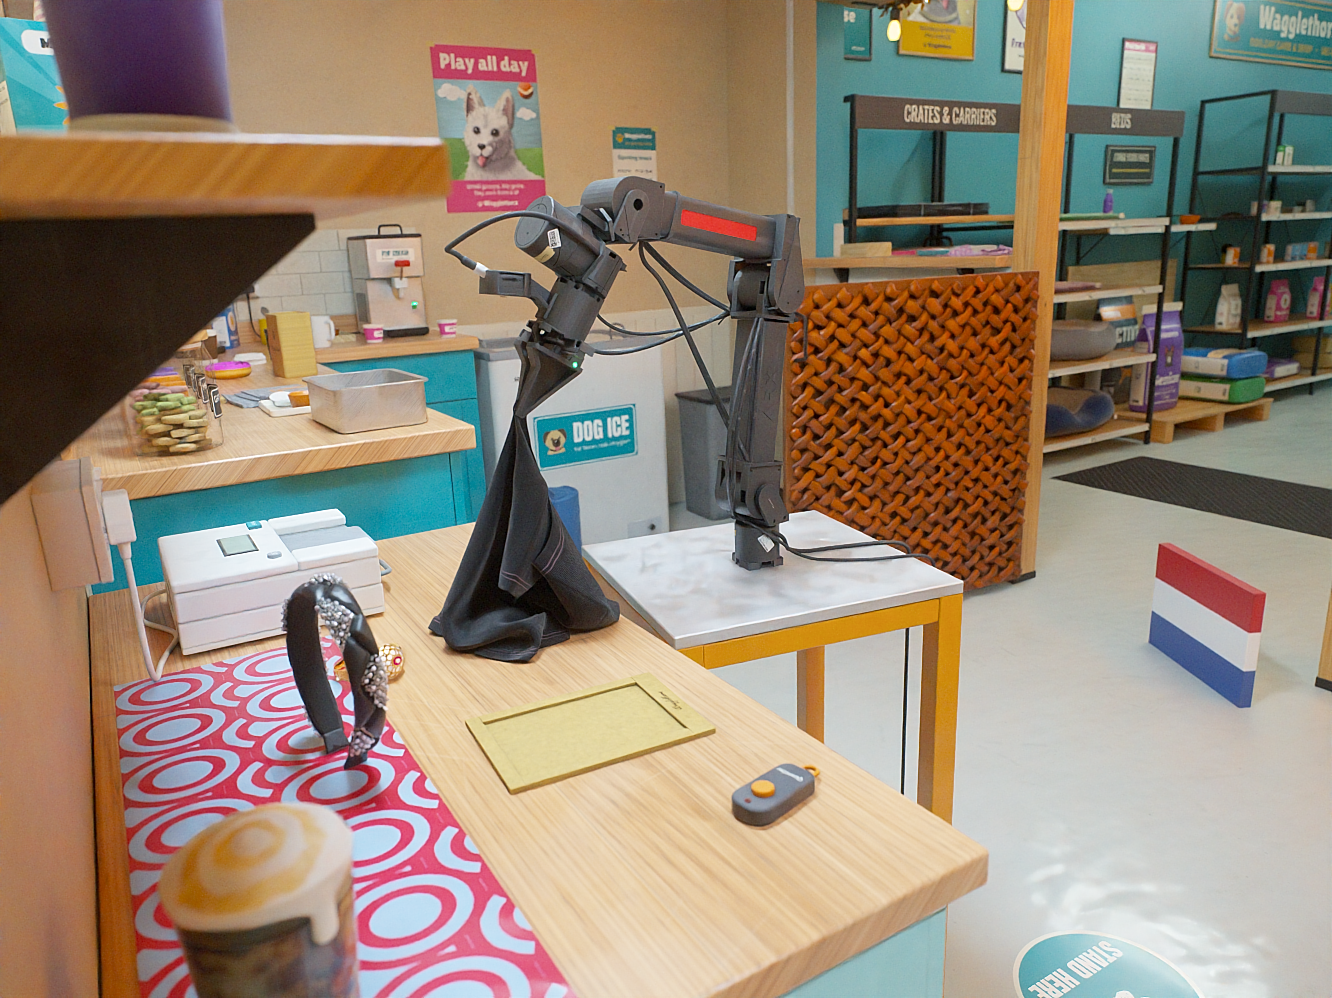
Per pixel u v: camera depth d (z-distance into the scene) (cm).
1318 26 634.4
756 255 115.5
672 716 85.2
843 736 229.3
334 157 35.5
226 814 73.2
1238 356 542.9
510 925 59.9
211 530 119.0
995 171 506.4
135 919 61.9
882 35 448.6
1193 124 587.3
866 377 269.4
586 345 95.6
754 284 117.8
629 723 84.5
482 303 374.1
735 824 69.6
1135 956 156.5
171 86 39.7
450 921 60.5
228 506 138.9
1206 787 202.6
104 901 64.0
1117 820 192.6
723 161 417.8
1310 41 633.2
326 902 43.9
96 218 42.0
